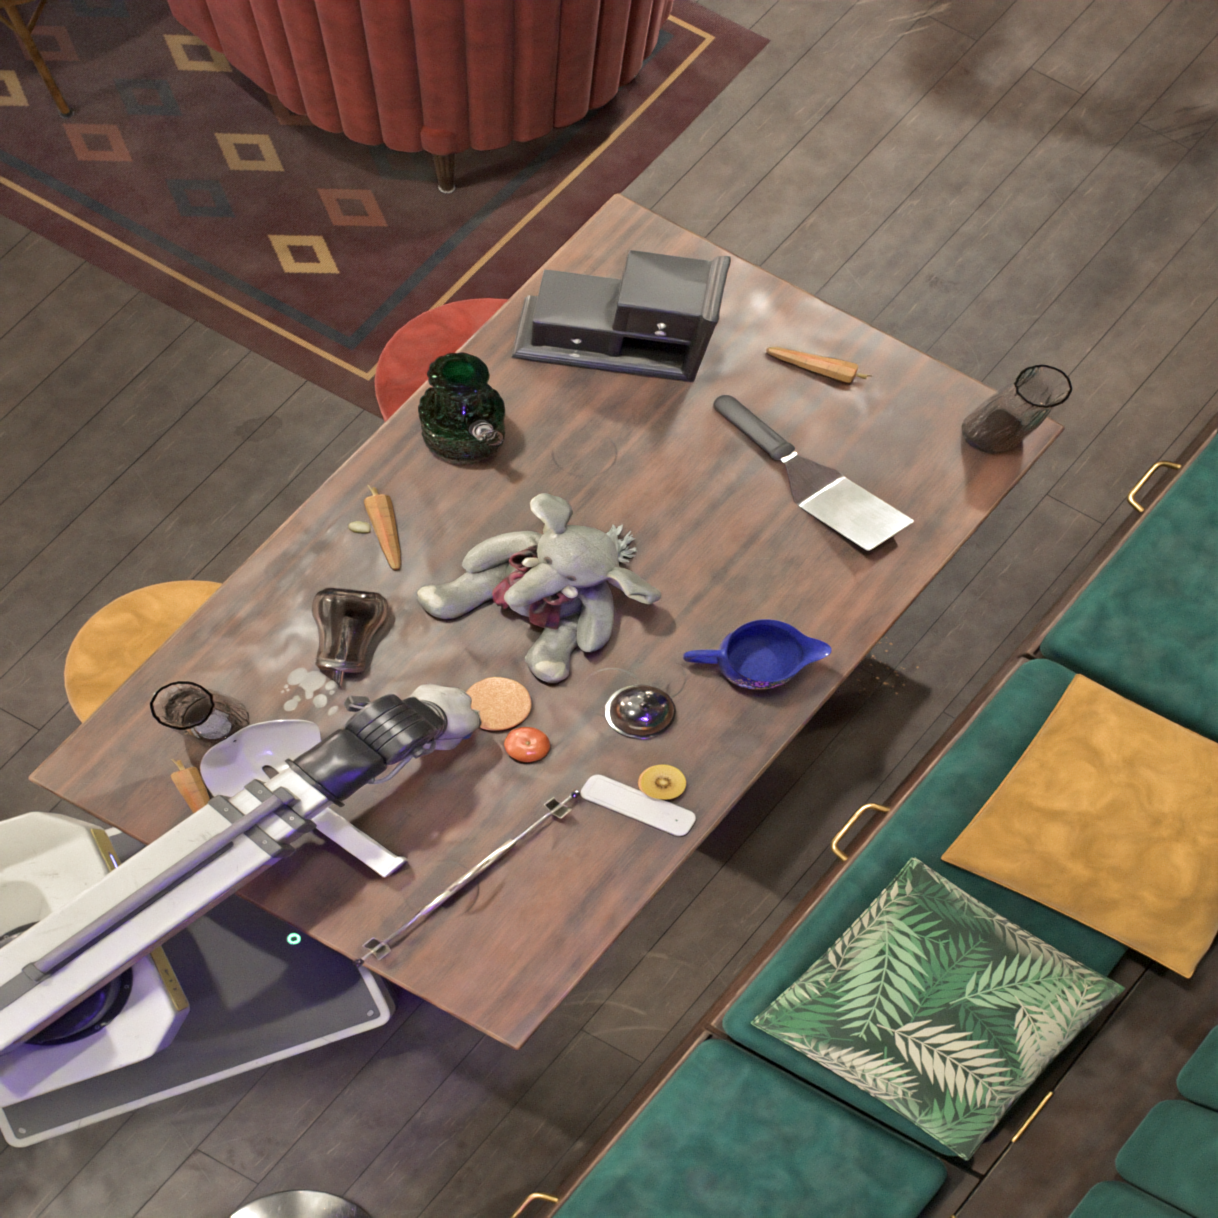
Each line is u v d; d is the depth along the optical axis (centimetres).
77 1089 233.0
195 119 295.4
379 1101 259.1
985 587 285.1
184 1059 234.9
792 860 272.0
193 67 297.7
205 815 161.3
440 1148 258.0
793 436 210.1
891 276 297.6
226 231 290.7
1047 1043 214.2
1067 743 224.6
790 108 304.1
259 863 160.7
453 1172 257.3
